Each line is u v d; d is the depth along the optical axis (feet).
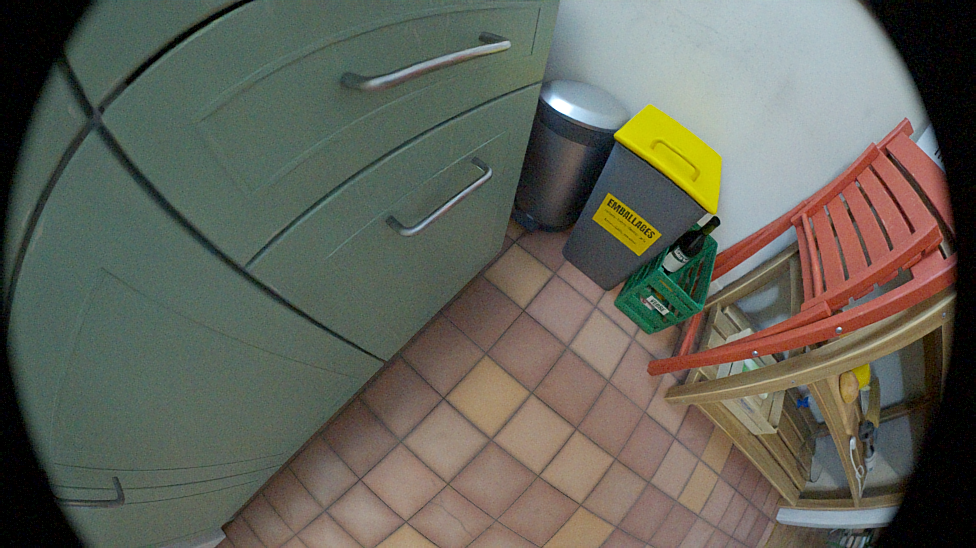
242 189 0.383
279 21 0.218
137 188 0.176
